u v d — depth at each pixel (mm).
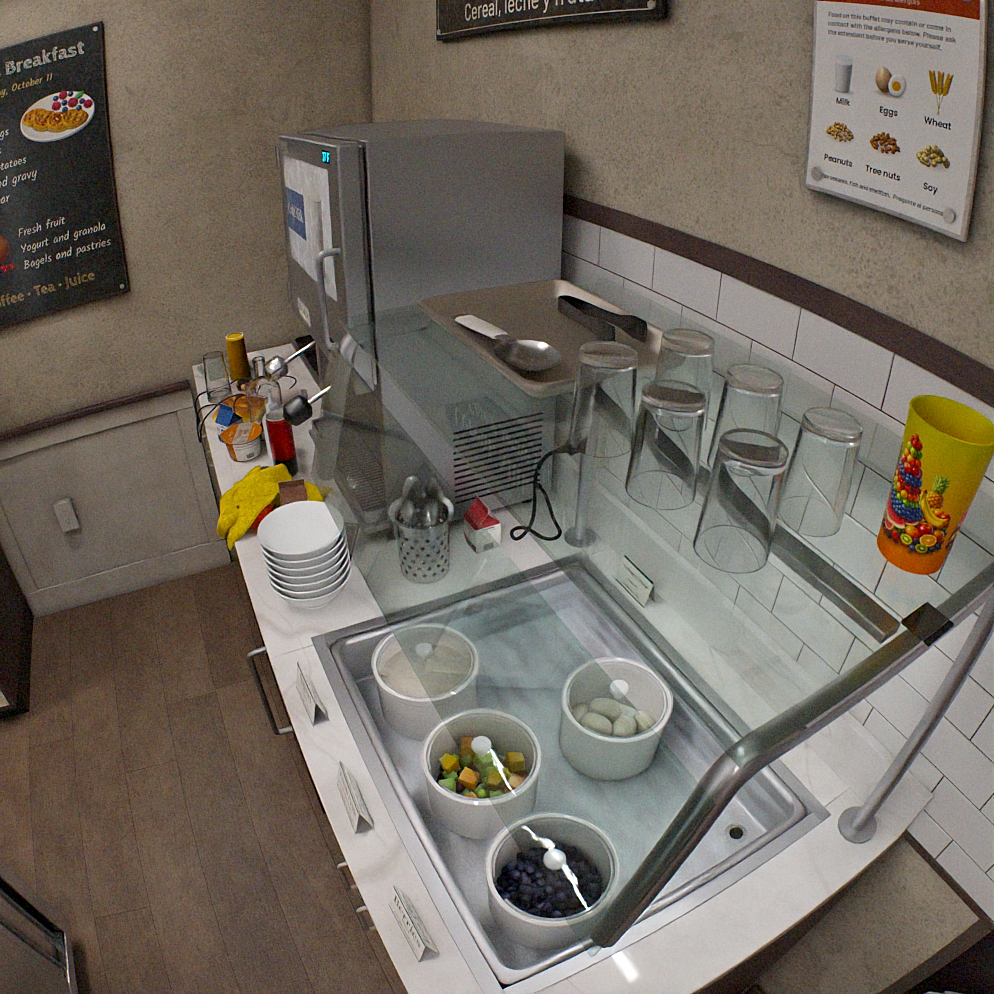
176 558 2526
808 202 741
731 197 856
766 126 754
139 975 1261
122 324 2016
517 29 1172
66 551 2288
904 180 586
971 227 548
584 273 1240
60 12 1374
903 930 797
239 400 1820
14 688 1875
